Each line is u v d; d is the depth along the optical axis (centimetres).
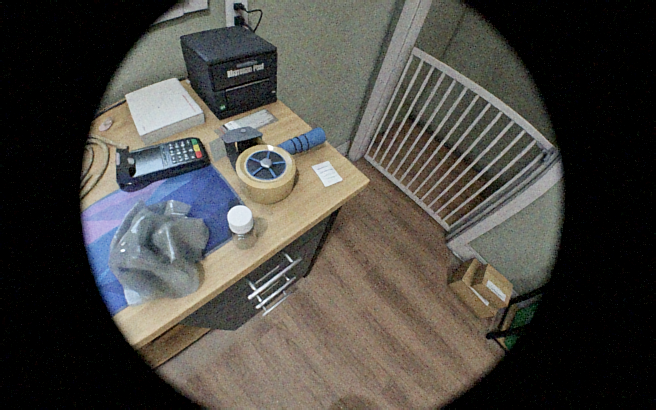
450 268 137.9
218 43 42.6
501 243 115.8
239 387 84.3
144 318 25.0
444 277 133.4
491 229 117.3
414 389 94.2
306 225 37.9
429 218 159.0
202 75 42.9
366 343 104.8
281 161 38.3
